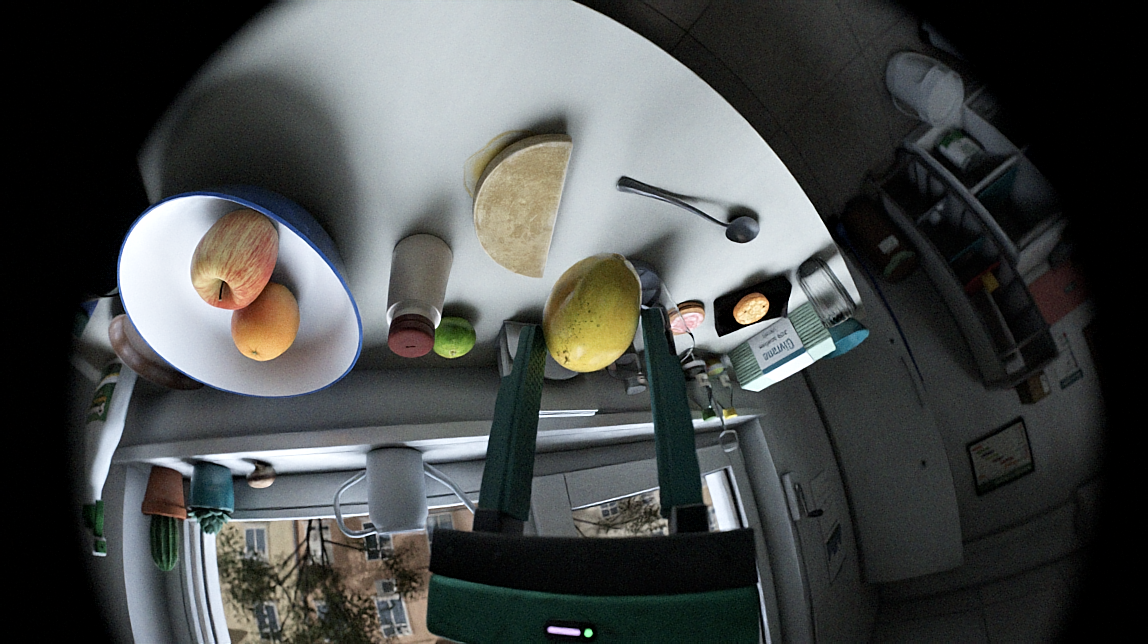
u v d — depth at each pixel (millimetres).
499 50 71
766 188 201
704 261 310
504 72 87
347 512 336
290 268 145
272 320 138
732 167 180
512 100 109
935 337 830
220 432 184
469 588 91
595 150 161
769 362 511
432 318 195
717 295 383
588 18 57
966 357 656
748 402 800
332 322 207
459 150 135
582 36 70
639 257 290
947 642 393
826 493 916
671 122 140
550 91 108
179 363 81
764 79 406
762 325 497
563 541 95
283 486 285
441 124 110
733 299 379
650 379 138
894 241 771
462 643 82
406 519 300
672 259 301
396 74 62
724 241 278
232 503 196
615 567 87
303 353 209
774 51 282
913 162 421
